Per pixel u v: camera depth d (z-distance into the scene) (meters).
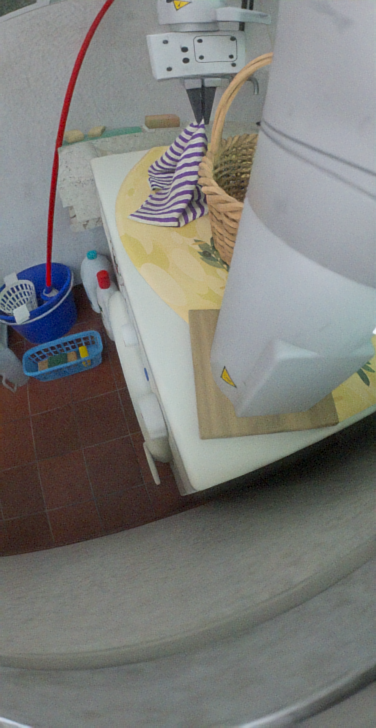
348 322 0.100
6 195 0.771
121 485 0.957
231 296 0.142
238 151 0.297
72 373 1.142
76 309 1.309
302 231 0.080
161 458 0.561
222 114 0.203
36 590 0.192
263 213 0.090
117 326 0.492
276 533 0.180
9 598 0.165
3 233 0.896
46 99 0.537
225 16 0.102
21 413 1.054
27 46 0.318
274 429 0.203
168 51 0.166
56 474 0.956
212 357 0.213
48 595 0.170
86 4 0.224
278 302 0.110
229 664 0.060
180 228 0.322
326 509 0.182
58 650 0.074
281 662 0.051
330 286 0.088
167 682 0.055
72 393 1.109
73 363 1.055
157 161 0.355
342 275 0.082
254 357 0.150
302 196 0.071
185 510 0.867
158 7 0.106
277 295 0.108
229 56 0.177
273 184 0.078
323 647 0.050
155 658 0.074
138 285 0.275
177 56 0.174
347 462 0.375
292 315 0.109
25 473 0.945
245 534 0.218
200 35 0.149
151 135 0.696
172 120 0.692
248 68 0.150
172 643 0.078
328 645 0.050
